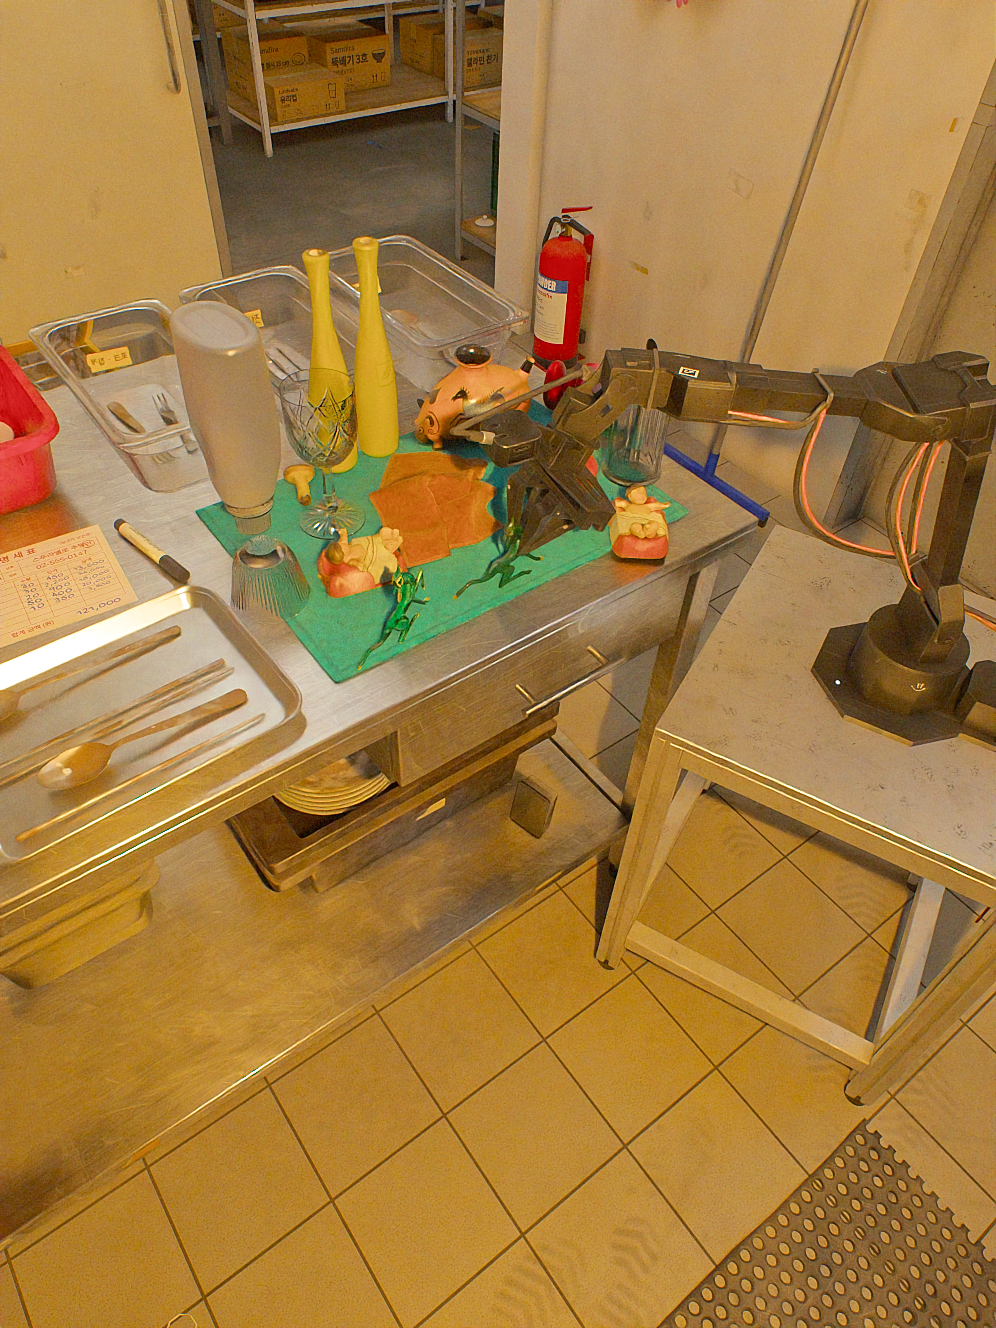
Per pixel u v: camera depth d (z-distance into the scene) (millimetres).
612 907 1449
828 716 1148
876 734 1130
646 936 1491
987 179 1878
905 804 1059
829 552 1372
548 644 984
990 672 1135
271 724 856
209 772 817
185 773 792
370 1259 1288
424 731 996
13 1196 1152
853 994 1580
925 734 1121
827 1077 1483
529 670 1052
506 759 1495
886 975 1606
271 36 4272
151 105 2030
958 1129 1435
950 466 963
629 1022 1533
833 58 1947
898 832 1032
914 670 1095
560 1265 1291
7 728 842
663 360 851
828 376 887
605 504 894
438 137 4551
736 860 1756
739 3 2066
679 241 2491
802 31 1976
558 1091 1453
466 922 1430
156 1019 1310
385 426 1113
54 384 2141
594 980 1581
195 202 2212
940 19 1751
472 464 1135
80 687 879
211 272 2340
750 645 1230
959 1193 1373
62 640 898
